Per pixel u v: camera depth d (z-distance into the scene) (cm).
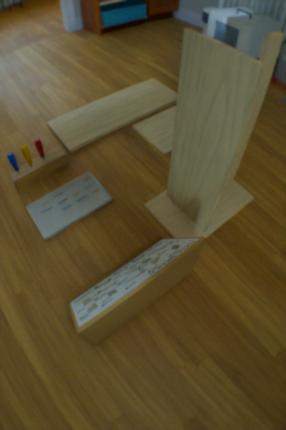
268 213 115.6
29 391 73.2
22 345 82.4
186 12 251.5
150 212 114.2
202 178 89.9
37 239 106.7
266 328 86.9
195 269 100.6
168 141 138.4
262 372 77.8
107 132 142.8
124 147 137.9
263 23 158.0
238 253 104.4
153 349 83.7
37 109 158.3
